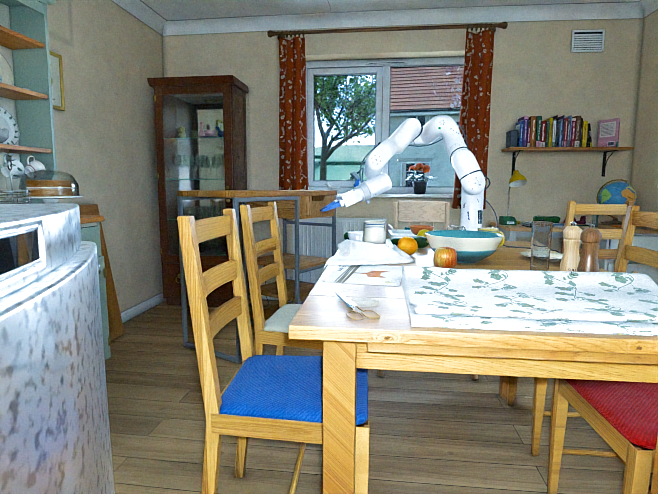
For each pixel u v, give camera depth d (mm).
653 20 3082
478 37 3219
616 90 3293
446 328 797
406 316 871
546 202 3464
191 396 2062
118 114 3083
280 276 2039
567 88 3335
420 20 3396
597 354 769
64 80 2540
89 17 2742
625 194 3071
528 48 3333
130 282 3282
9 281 511
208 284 1181
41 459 513
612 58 3267
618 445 1004
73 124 2627
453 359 883
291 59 3405
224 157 3364
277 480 1472
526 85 3370
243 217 1677
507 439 1714
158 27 3579
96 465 744
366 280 1201
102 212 2929
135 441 1691
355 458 988
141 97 3377
